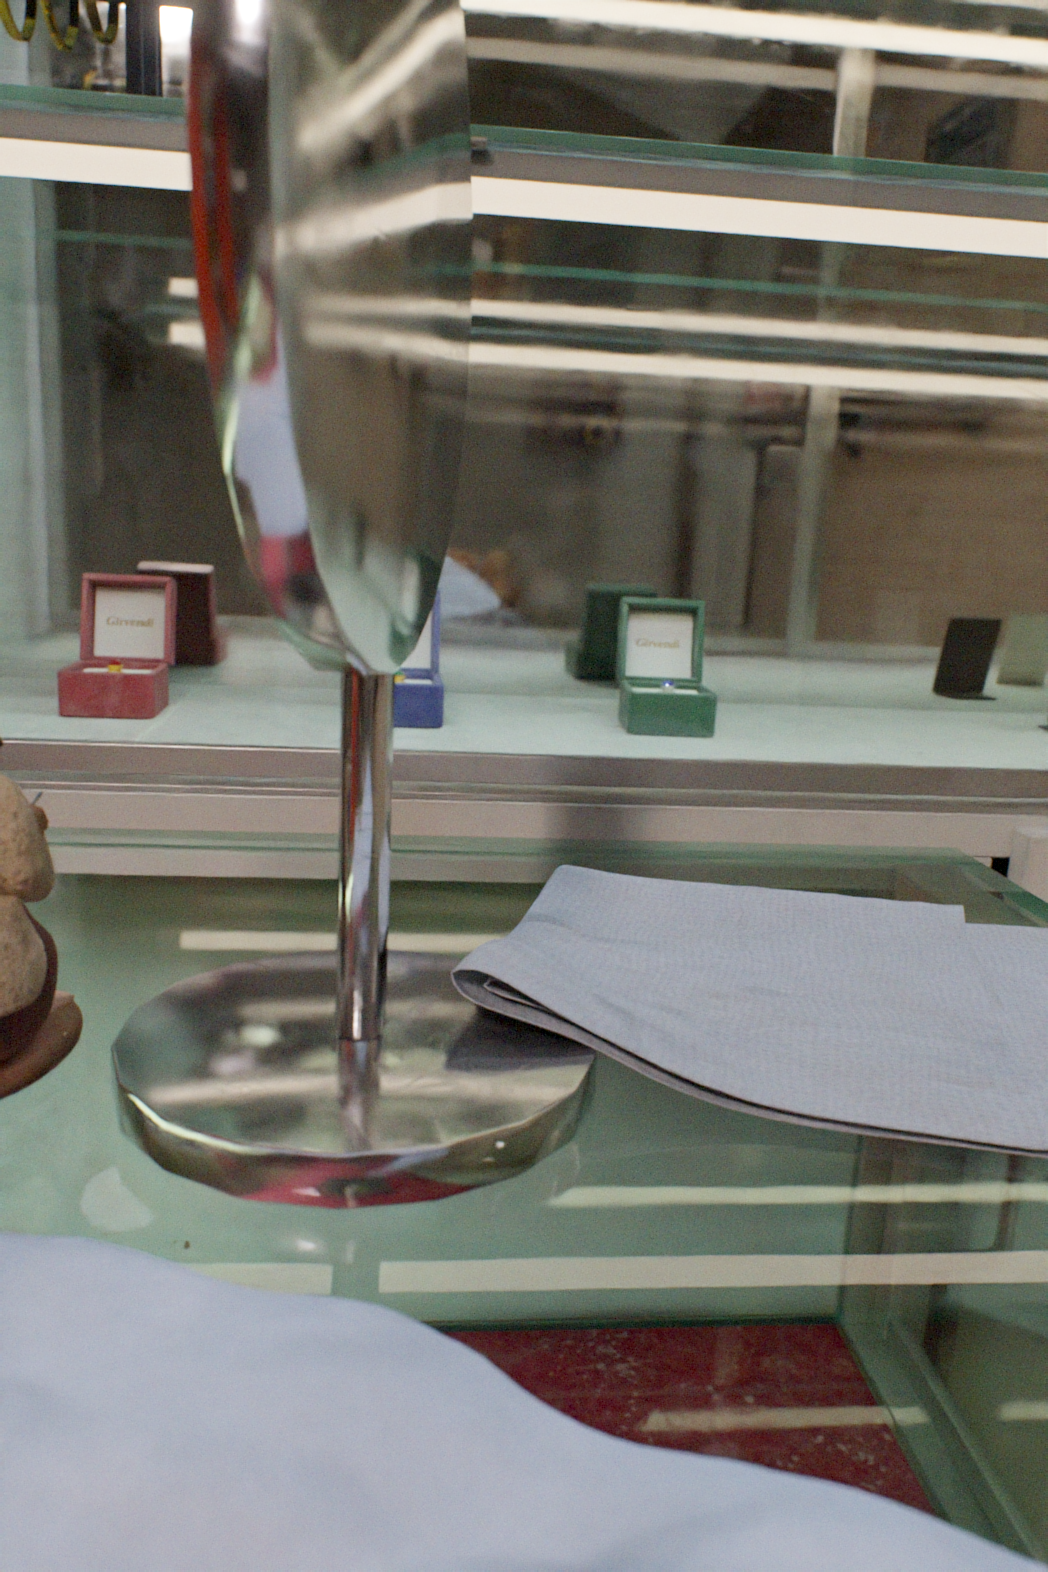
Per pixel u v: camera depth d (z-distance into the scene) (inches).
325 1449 5.94
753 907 15.60
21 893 10.00
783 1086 10.82
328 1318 6.88
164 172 19.66
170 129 19.40
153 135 19.40
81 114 19.24
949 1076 11.23
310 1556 5.53
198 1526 5.43
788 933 14.98
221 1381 6.18
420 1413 6.37
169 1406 5.97
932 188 20.76
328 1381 6.28
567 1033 10.72
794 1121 10.46
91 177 19.72
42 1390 6.16
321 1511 5.69
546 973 11.61
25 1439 5.72
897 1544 5.34
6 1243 7.60
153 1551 5.29
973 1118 10.44
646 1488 6.10
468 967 10.86
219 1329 6.75
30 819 9.91
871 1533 5.41
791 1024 12.24
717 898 15.82
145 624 28.47
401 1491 5.93
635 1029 11.22
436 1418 6.38
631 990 12.64
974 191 20.84
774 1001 12.82
